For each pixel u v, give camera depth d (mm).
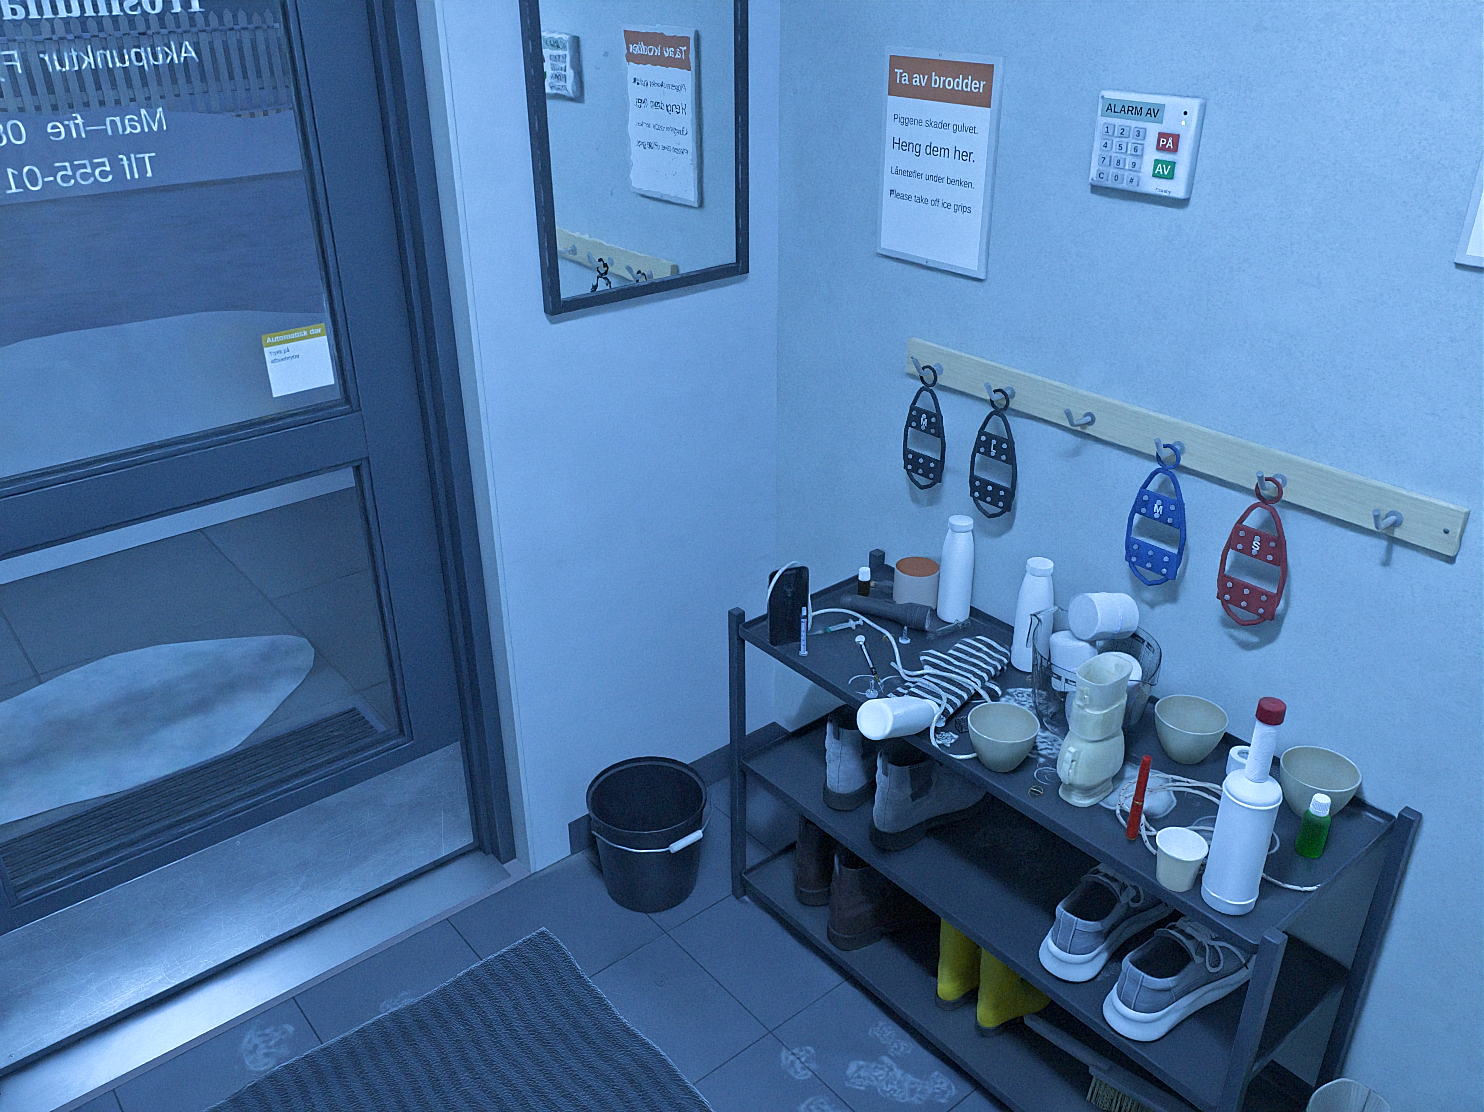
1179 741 1709
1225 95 1520
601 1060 2016
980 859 1980
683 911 2330
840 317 2183
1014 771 1734
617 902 2342
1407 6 1333
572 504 2162
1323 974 1758
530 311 1968
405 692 2237
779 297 2297
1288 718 1715
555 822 2416
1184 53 1545
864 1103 1947
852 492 2301
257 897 2183
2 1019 1954
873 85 1961
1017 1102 1884
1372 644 1585
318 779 2185
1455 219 1359
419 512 2118
